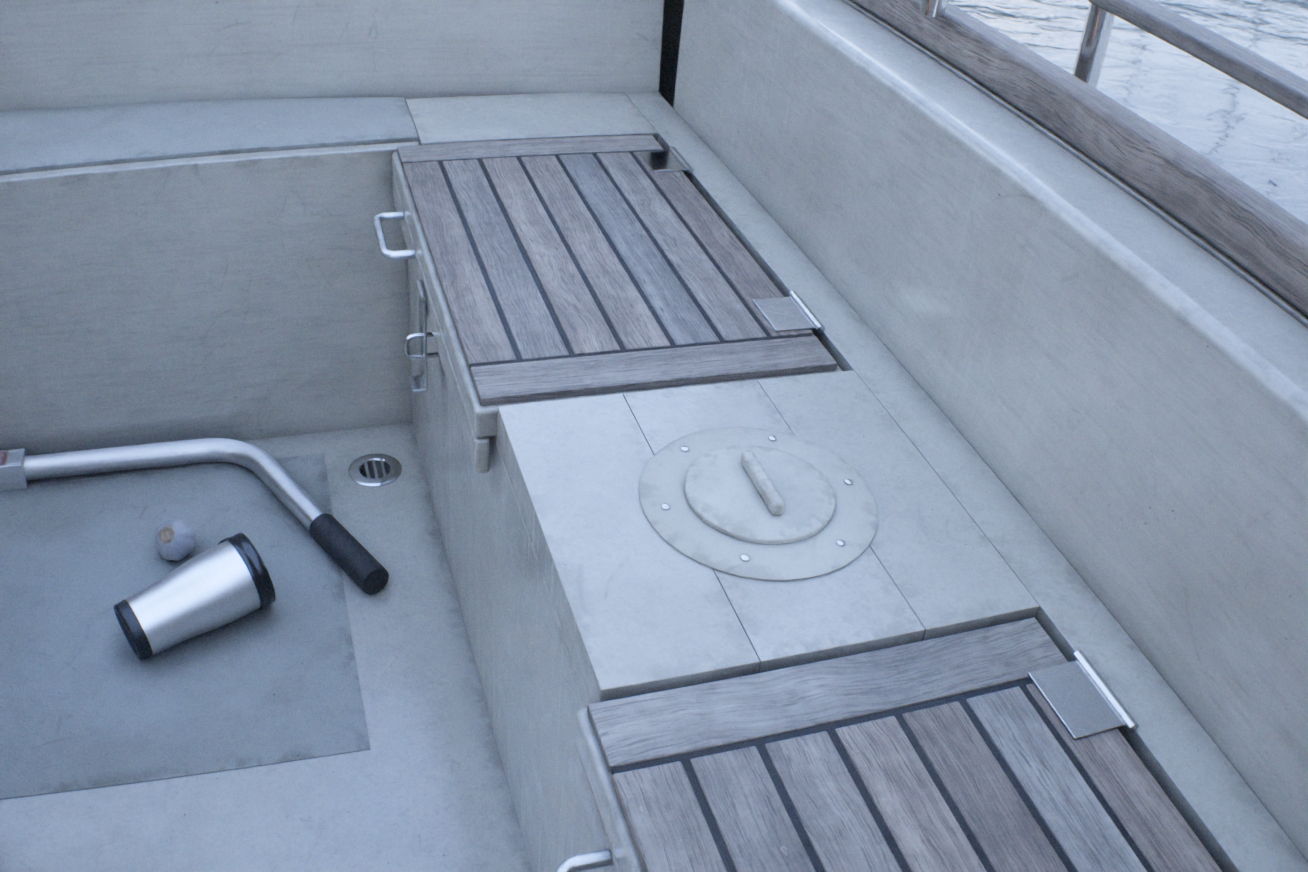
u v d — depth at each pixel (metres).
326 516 1.405
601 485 0.882
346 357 1.546
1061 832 0.647
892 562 0.837
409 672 1.261
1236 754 0.695
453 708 1.226
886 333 1.089
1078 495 0.836
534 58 1.558
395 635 1.304
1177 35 0.855
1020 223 0.867
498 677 1.121
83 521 1.402
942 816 0.653
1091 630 0.794
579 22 1.547
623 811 0.645
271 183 1.373
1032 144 0.919
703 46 1.443
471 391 0.981
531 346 1.032
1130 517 0.781
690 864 0.615
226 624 1.269
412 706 1.222
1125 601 0.794
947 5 1.100
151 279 1.393
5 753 1.101
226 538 1.282
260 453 1.500
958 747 0.697
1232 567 0.689
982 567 0.841
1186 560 0.730
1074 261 0.810
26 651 1.217
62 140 1.347
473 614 1.242
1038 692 0.739
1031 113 0.966
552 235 1.215
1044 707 0.729
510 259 1.164
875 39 1.127
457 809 1.120
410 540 1.438
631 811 0.640
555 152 1.403
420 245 1.199
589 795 0.699
